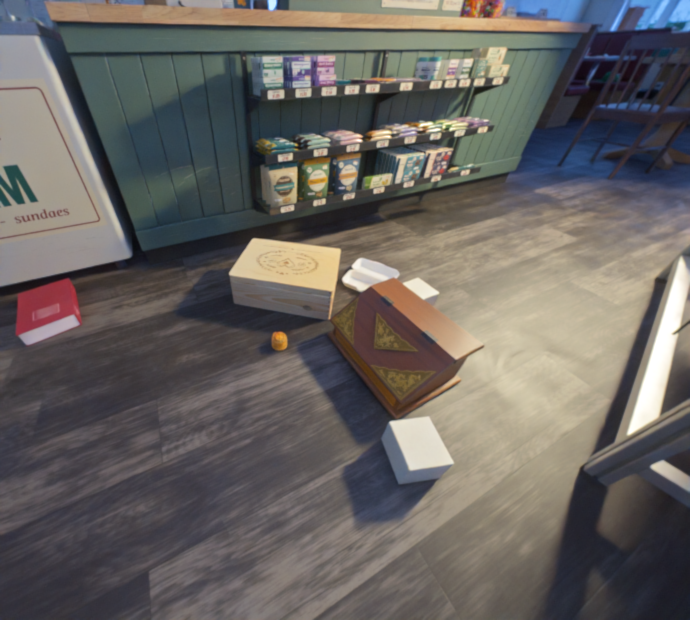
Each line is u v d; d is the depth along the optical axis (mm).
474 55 1349
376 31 1149
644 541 558
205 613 495
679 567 529
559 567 532
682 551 546
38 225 1061
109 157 1031
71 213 1083
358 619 486
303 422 753
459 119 1498
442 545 558
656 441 518
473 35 1334
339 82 1101
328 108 1259
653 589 508
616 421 741
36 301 1068
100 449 709
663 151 2163
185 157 1134
